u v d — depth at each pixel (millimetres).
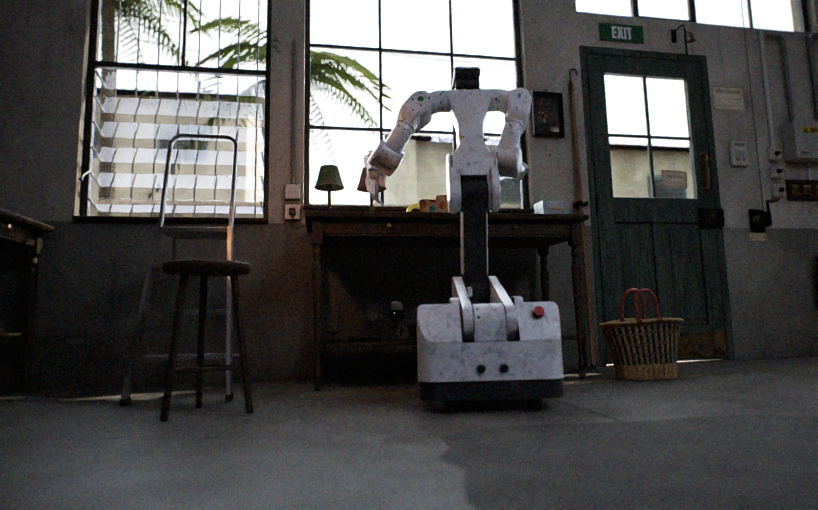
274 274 3121
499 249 3395
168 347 2964
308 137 3332
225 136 2811
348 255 3215
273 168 3198
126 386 2211
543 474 1115
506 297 2048
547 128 3555
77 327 2892
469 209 2307
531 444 1383
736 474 1076
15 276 2868
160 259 3016
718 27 3931
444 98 2412
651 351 2671
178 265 1888
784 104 3953
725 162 3792
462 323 1931
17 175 2933
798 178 3892
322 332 3130
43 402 2338
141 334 2351
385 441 1463
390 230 2730
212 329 3019
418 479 1105
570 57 3668
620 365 2709
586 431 1520
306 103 3358
